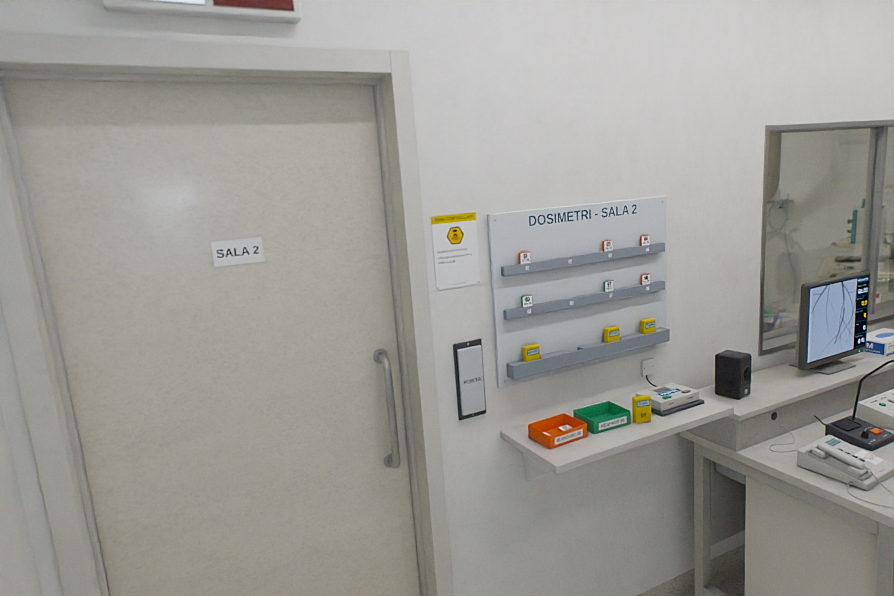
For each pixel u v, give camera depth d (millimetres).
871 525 1678
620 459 2170
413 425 1835
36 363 1298
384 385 1816
